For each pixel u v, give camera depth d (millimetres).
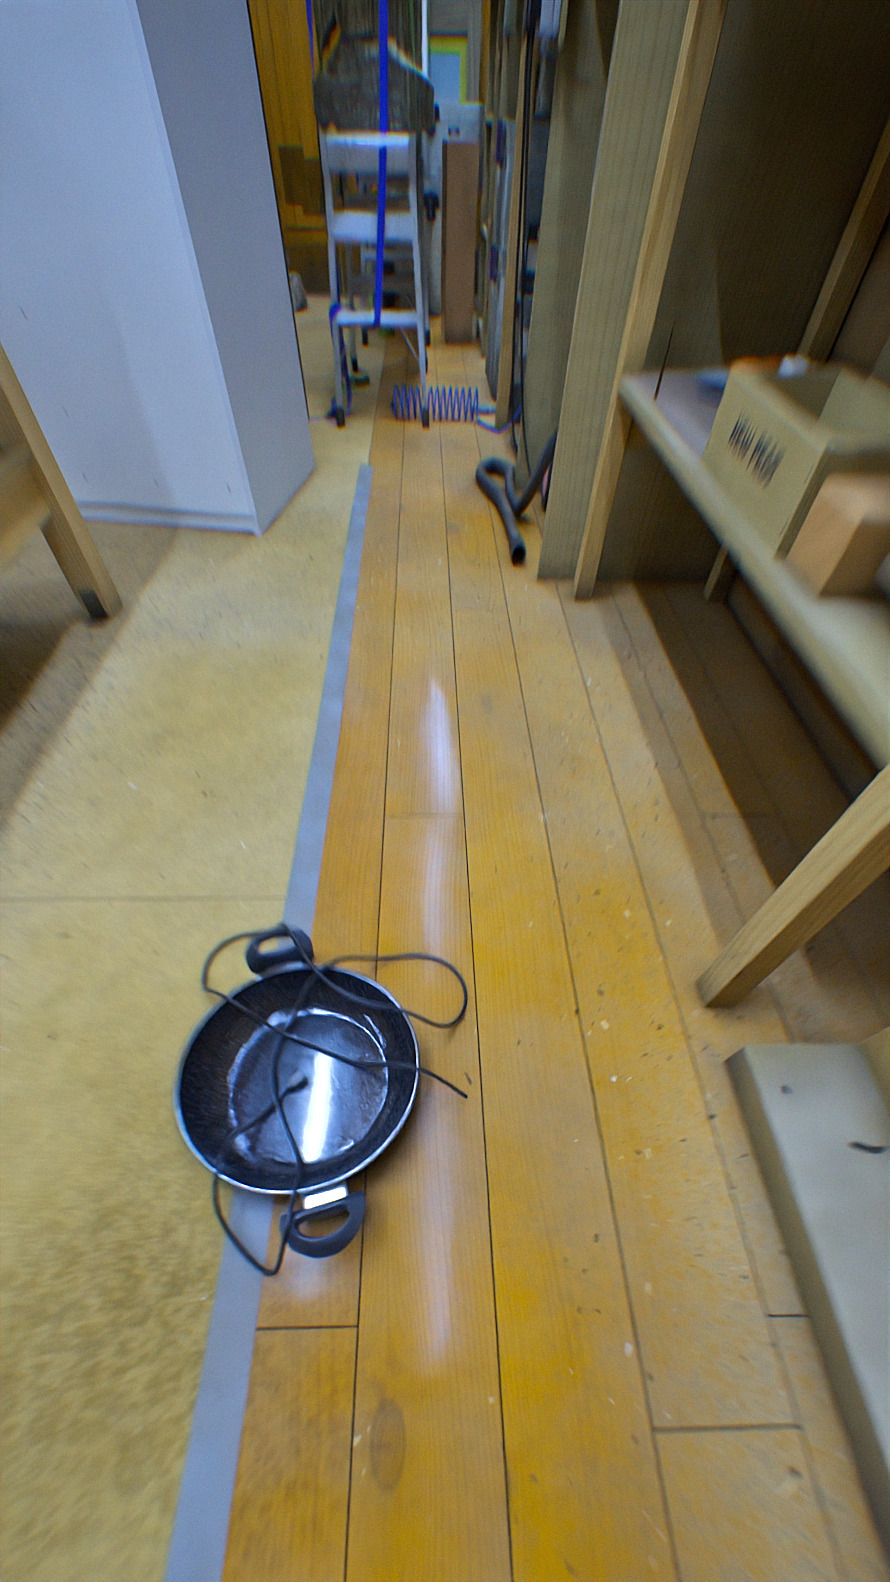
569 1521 392
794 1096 517
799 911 457
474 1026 604
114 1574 374
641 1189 514
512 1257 482
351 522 1345
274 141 2605
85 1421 417
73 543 968
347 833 763
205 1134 509
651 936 674
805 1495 401
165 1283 467
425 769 840
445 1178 517
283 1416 421
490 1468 406
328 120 1376
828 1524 393
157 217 923
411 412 1854
